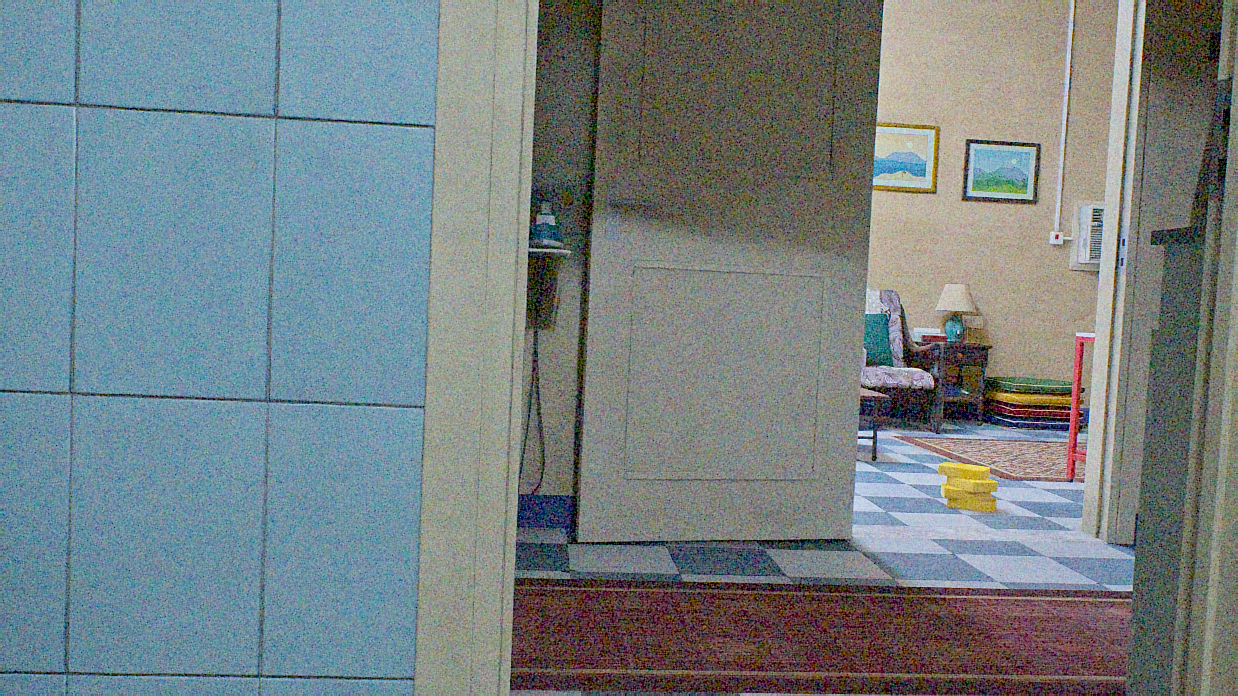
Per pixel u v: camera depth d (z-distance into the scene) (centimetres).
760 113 301.0
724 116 298.4
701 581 263.4
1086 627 238.5
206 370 105.9
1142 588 170.2
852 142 308.6
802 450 311.0
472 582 109.0
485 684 110.6
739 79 298.8
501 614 113.3
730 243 301.3
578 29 309.5
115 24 103.2
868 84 308.7
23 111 103.0
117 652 106.8
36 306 104.2
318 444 107.3
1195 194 328.4
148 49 103.6
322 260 106.2
